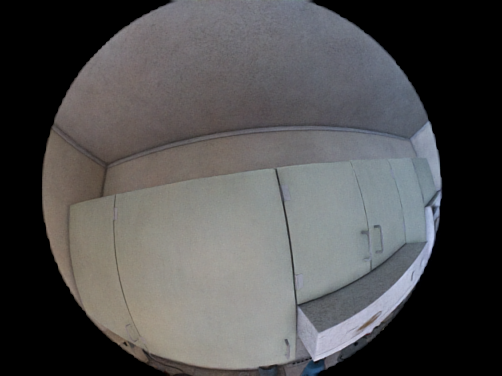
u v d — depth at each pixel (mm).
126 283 312
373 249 317
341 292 273
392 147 817
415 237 286
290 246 356
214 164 795
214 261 344
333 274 311
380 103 531
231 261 343
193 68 410
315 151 801
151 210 391
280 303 298
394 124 697
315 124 839
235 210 383
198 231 369
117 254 344
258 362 212
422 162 409
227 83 518
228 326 278
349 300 214
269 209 381
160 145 843
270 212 378
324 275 314
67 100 182
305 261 332
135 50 229
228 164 792
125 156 834
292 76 490
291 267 330
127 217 385
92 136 514
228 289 319
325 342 131
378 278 227
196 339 256
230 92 570
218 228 371
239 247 354
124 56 226
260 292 313
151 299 300
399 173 394
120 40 145
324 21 175
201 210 387
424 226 286
